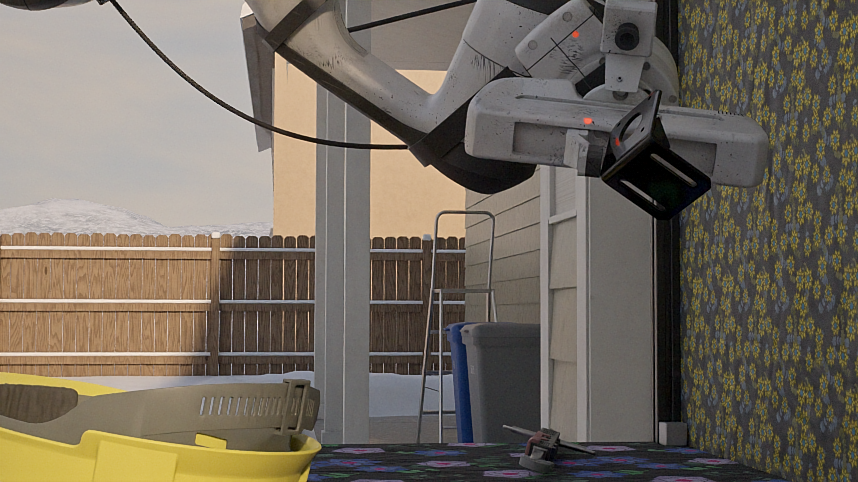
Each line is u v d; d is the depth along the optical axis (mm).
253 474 767
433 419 11575
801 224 1646
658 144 794
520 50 961
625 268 2954
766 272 1765
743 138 854
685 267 2125
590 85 950
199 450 736
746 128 873
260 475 773
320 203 11662
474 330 6956
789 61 1690
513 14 1007
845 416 1511
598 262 2947
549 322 3365
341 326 8882
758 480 1673
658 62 971
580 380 2995
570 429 3116
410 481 1652
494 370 6966
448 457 1926
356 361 6291
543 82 928
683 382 2130
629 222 2961
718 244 1963
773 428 1734
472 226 11729
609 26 912
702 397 2032
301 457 794
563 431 3189
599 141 873
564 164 879
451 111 1046
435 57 11959
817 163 1598
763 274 1776
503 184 1063
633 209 2964
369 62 1074
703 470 1777
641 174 814
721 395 1943
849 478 1499
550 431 1972
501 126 877
